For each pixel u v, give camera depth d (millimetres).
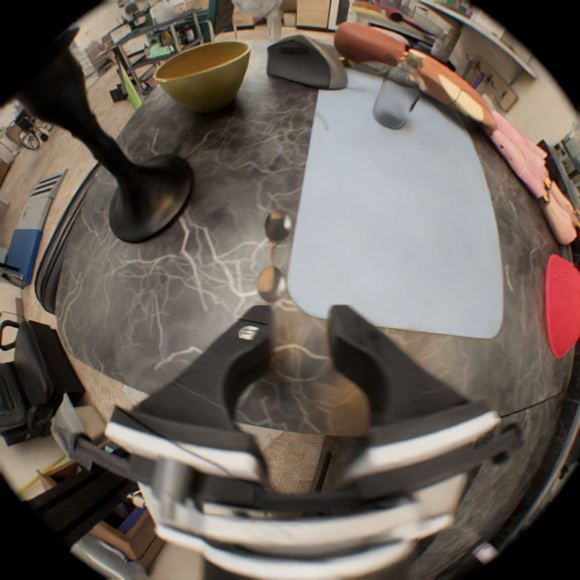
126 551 215
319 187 176
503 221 181
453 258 168
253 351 86
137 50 1630
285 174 181
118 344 158
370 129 190
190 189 175
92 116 72
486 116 161
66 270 168
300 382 156
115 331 160
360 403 153
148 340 159
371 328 92
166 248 171
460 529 111
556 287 149
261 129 191
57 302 163
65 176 1284
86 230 175
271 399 154
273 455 989
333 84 191
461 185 182
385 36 140
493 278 166
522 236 179
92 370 1035
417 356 159
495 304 162
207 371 74
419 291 164
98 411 991
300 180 180
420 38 489
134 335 160
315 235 170
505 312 164
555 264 160
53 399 703
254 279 167
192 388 67
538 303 165
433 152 188
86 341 158
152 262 169
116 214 166
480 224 175
